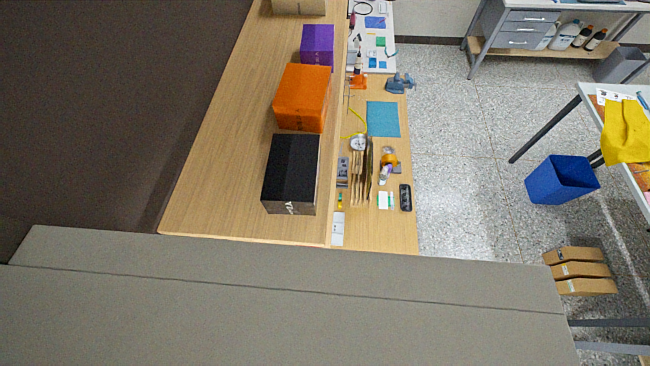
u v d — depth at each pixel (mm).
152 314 199
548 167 1833
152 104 432
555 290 203
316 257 218
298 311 198
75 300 204
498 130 2360
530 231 1899
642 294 1685
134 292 207
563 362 181
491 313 196
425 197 2044
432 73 2744
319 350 186
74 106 310
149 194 439
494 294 202
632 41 2769
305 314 197
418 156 2234
